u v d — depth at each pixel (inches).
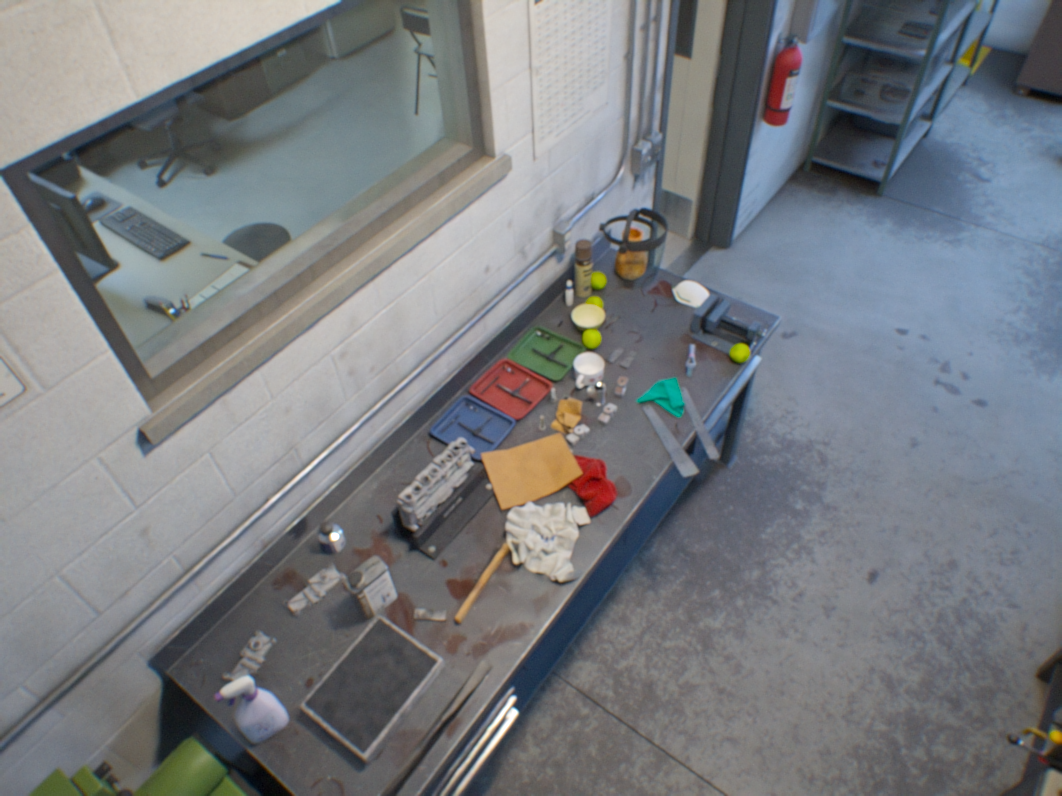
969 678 111.81
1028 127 207.18
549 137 98.39
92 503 65.74
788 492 134.20
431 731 76.46
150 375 67.57
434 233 87.92
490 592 86.37
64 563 66.05
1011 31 231.85
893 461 137.52
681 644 117.09
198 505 76.08
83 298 59.06
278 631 84.42
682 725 109.28
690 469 96.11
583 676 114.53
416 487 87.15
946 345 155.62
